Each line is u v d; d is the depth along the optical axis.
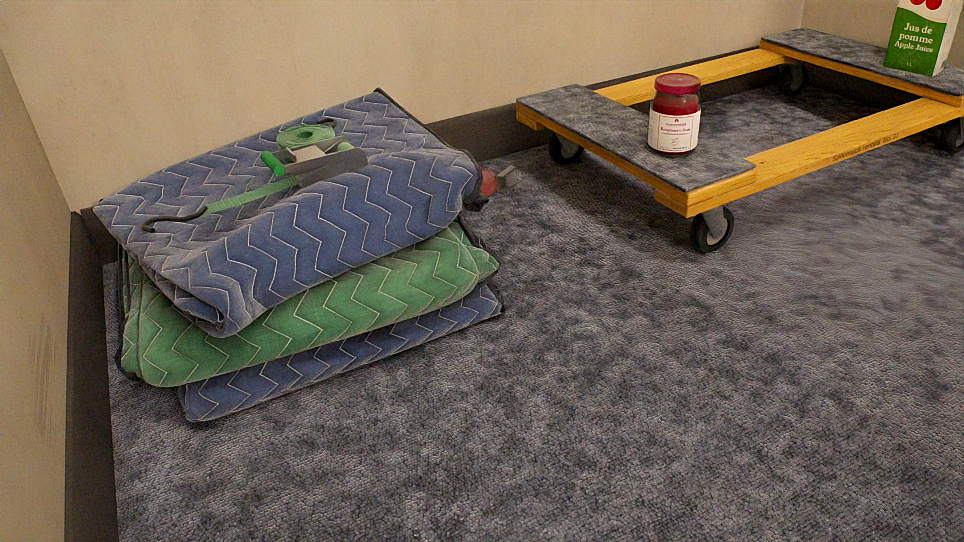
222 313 0.726
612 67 1.445
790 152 1.070
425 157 0.929
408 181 0.908
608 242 1.107
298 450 0.778
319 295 0.836
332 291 0.842
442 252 0.892
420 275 0.869
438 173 0.910
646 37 1.448
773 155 1.065
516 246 1.114
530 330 0.933
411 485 0.728
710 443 0.750
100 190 1.103
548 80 1.389
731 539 0.650
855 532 0.646
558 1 1.315
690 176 0.965
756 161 1.051
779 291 0.971
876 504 0.670
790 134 1.414
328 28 1.146
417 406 0.826
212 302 0.724
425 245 0.908
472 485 0.723
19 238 0.744
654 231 1.127
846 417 0.767
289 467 0.758
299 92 1.175
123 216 0.899
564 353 0.890
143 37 1.028
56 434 0.651
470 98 1.329
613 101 1.226
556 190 1.268
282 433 0.802
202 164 0.990
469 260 0.893
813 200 1.180
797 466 0.716
